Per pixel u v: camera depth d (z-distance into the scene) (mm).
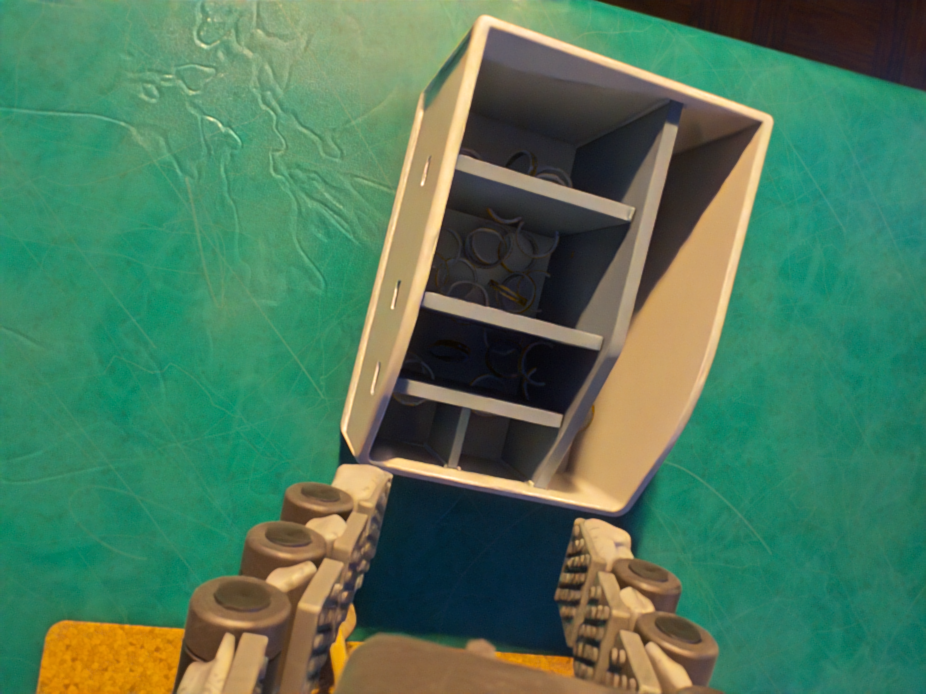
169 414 345
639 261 288
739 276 405
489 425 377
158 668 349
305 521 156
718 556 413
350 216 357
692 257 315
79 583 341
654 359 326
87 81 329
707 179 318
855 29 1115
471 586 383
